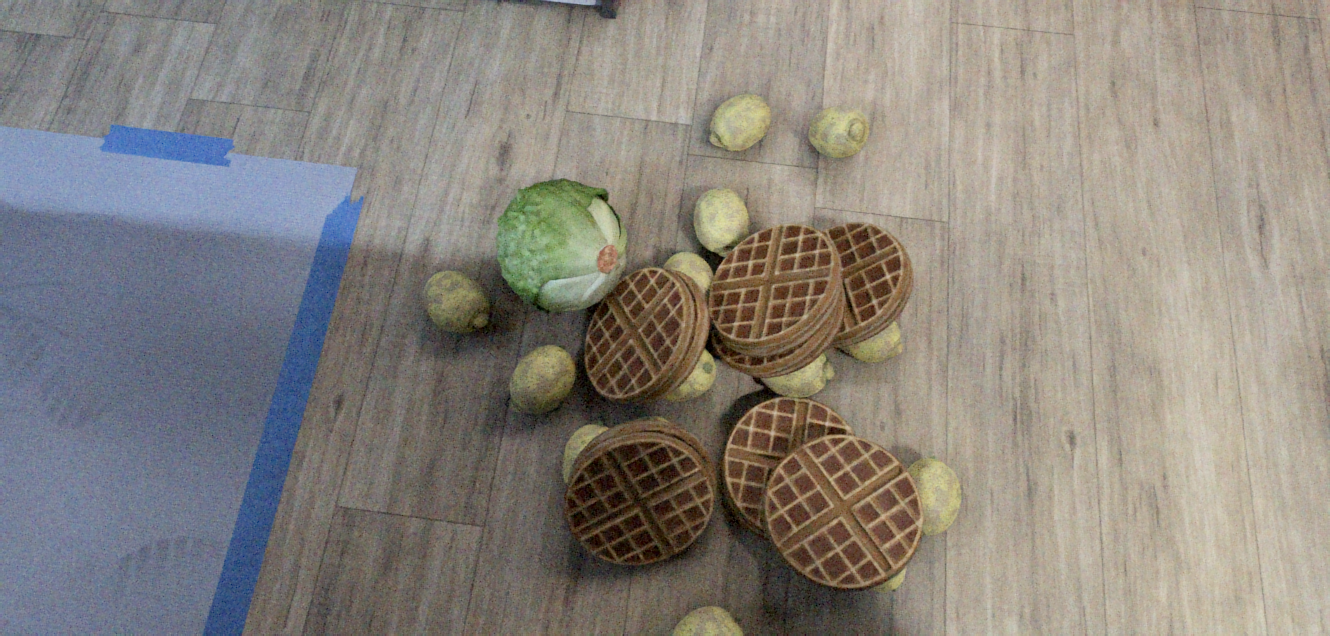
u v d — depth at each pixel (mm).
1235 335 1042
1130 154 1133
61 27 1214
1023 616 928
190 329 1049
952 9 1219
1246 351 1035
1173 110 1158
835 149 1073
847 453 909
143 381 1025
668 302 939
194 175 1126
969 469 985
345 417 1010
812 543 864
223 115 1161
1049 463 988
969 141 1142
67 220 1103
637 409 1012
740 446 959
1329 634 921
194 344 1042
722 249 1040
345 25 1214
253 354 1037
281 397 1017
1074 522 964
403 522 967
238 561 950
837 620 928
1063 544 955
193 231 1097
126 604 935
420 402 1016
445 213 1106
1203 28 1206
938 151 1136
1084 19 1212
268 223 1100
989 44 1198
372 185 1121
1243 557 949
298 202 1111
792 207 1107
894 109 1160
